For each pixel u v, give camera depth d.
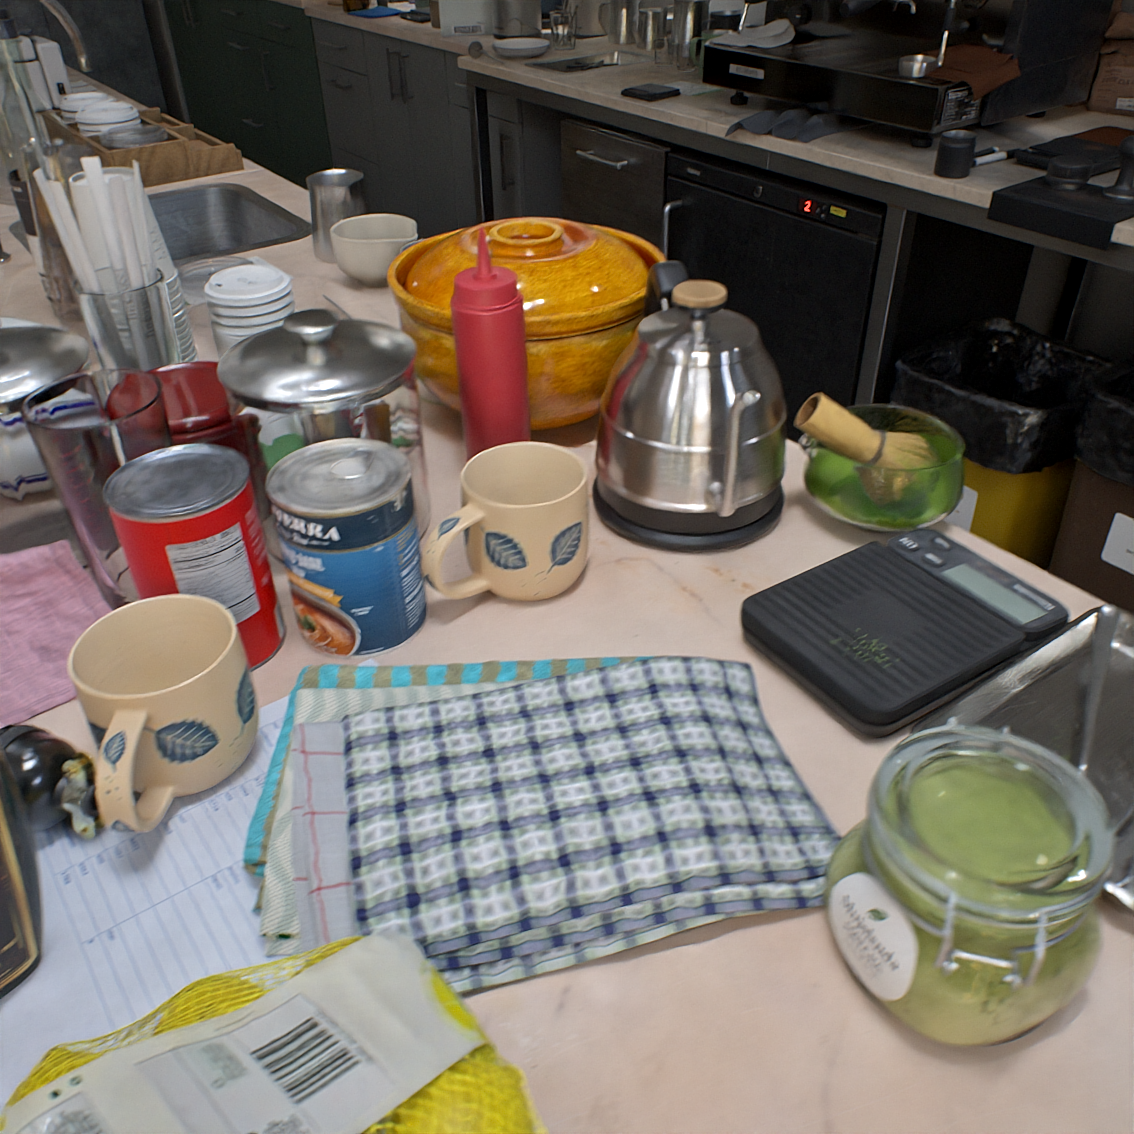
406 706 0.560
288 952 0.478
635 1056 0.437
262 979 0.445
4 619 0.676
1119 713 0.599
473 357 0.738
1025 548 2.050
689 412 0.685
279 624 0.658
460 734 0.545
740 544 0.742
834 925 0.464
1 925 0.444
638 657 0.626
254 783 0.567
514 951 0.466
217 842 0.534
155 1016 0.421
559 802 0.505
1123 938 0.480
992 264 2.174
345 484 0.617
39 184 0.775
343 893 0.485
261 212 1.459
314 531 0.594
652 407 0.693
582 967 0.472
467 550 0.691
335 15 3.634
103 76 5.053
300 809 0.521
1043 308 2.509
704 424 0.687
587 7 3.028
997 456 1.843
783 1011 0.453
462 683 0.603
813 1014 0.451
